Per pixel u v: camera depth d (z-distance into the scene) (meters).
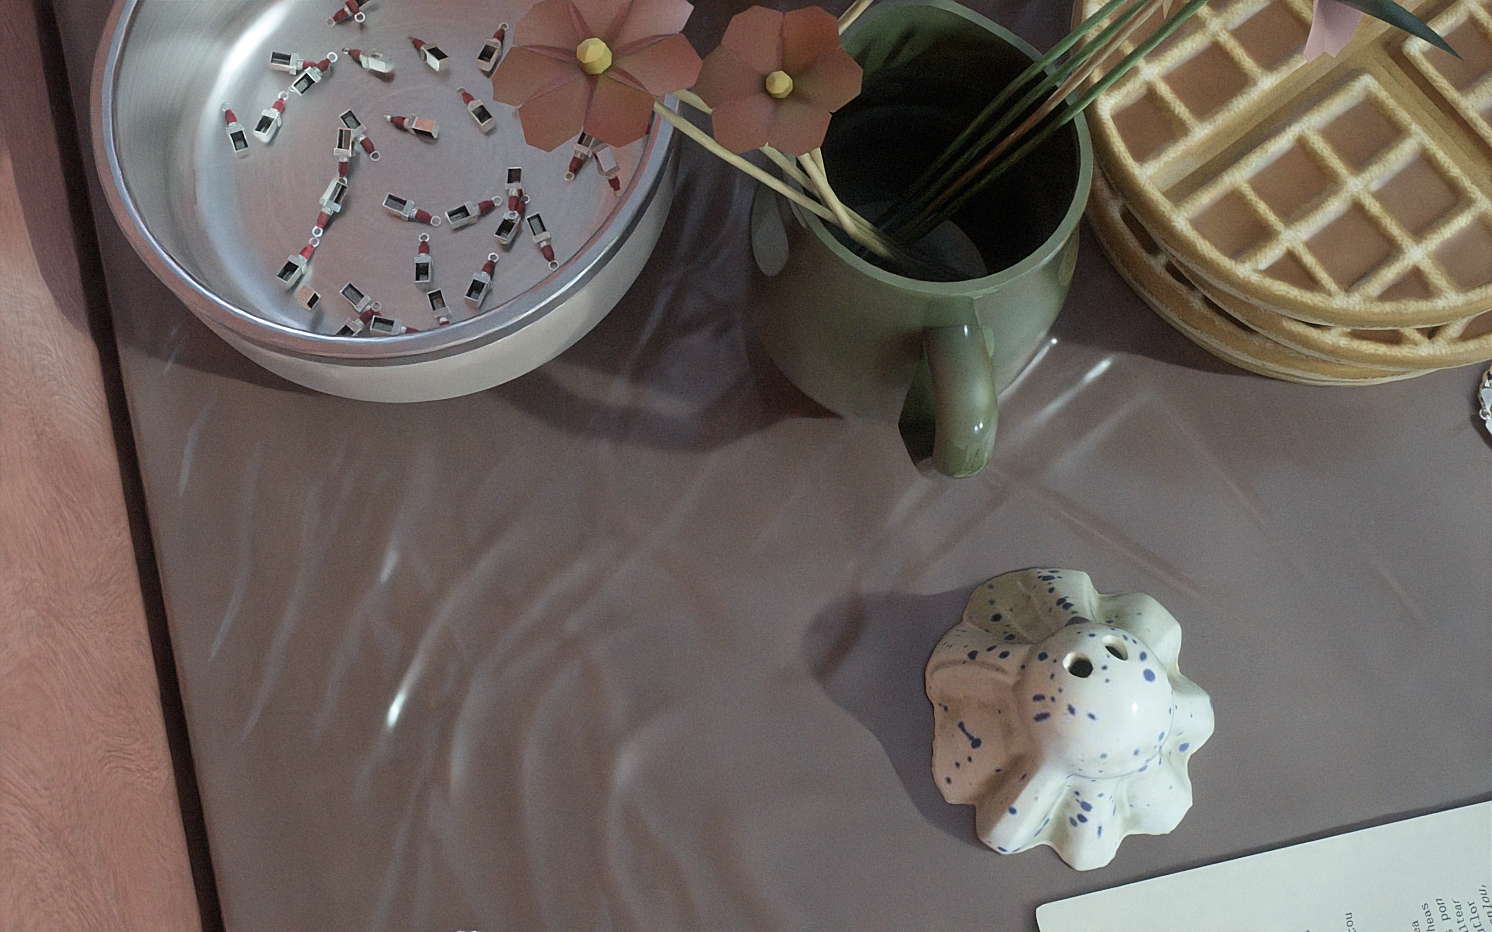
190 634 0.589
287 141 0.644
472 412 0.613
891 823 0.554
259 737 0.574
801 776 0.560
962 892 0.545
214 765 0.572
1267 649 0.567
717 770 0.563
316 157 0.641
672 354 0.617
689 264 0.629
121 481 0.622
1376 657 0.565
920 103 0.552
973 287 0.456
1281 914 0.533
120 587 0.583
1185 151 0.515
